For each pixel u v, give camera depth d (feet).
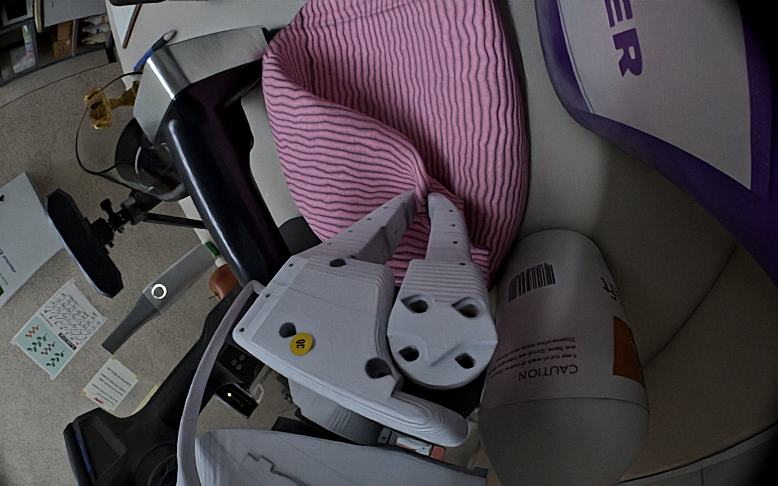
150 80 0.201
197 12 0.333
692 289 0.252
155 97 0.224
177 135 0.276
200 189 0.321
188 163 0.299
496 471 0.200
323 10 0.278
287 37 0.286
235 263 0.387
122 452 0.259
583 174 0.293
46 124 1.171
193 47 0.214
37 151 1.158
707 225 0.186
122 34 0.408
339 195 0.351
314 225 0.382
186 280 0.926
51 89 1.051
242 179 0.361
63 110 1.344
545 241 0.352
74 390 1.678
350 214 0.364
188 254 0.973
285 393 6.081
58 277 1.683
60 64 2.416
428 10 0.203
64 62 2.517
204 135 0.296
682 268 0.253
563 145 0.286
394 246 0.328
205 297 4.159
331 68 0.340
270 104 0.293
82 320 2.003
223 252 0.381
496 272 0.421
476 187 0.342
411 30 0.247
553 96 0.250
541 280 0.300
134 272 2.857
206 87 0.250
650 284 0.313
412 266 0.182
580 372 0.174
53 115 1.227
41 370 1.249
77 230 0.403
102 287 0.473
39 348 1.289
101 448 0.240
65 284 1.783
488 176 0.316
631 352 0.171
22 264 1.040
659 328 0.342
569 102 0.196
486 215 0.360
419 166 0.322
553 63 0.182
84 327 2.022
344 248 0.266
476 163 0.315
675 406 0.241
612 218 0.302
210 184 0.323
